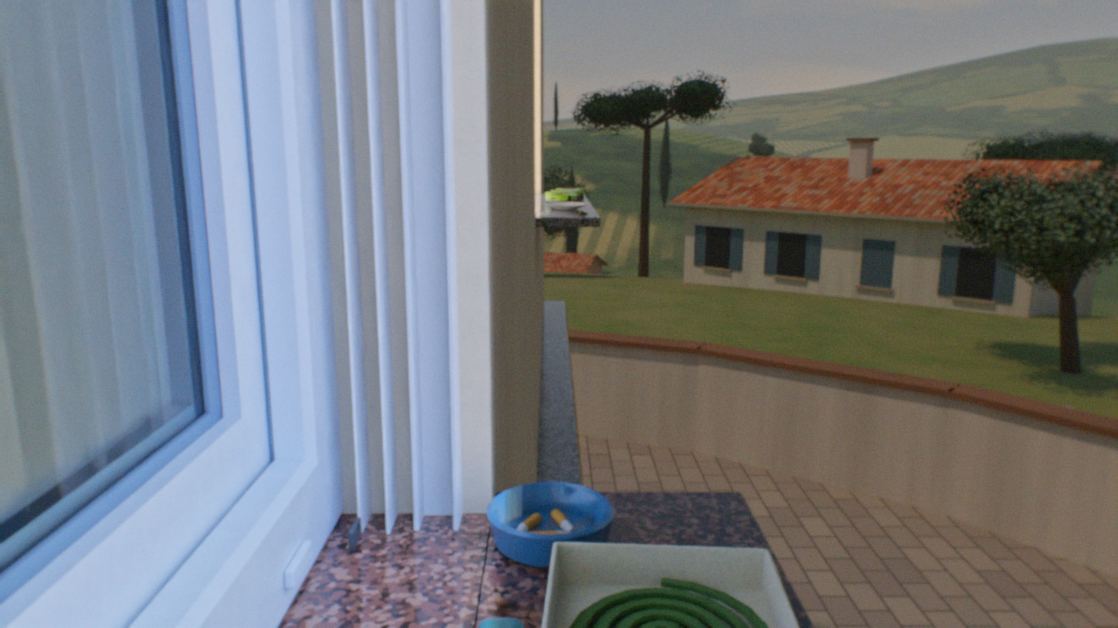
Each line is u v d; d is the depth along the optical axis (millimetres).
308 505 534
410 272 560
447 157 543
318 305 556
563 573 521
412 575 537
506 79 838
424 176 571
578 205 2755
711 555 512
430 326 593
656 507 637
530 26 1865
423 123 563
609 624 461
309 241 536
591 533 542
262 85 498
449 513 623
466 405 610
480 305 594
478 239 584
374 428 613
